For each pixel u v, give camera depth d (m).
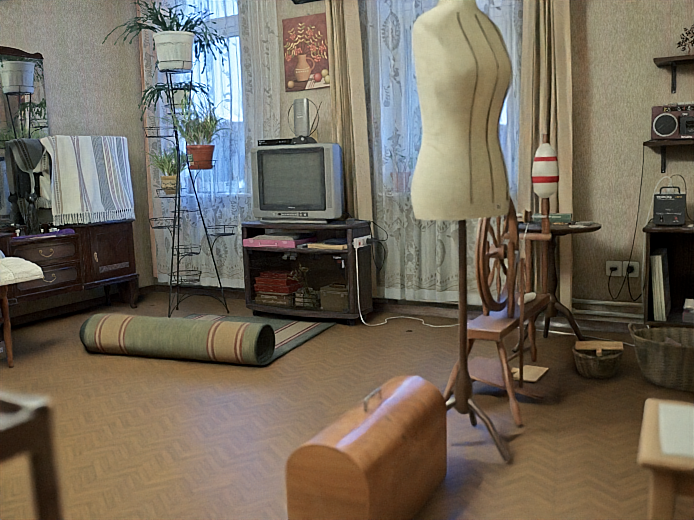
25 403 0.704
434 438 1.957
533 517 1.806
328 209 3.957
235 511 1.895
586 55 3.571
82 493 2.025
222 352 3.263
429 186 2.029
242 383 3.028
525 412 2.564
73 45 4.647
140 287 5.283
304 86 4.450
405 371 3.123
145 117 5.086
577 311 3.753
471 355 3.341
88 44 4.755
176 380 3.100
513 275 2.606
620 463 2.103
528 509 1.849
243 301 4.881
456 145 2.014
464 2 2.027
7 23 4.211
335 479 1.592
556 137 3.556
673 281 3.465
